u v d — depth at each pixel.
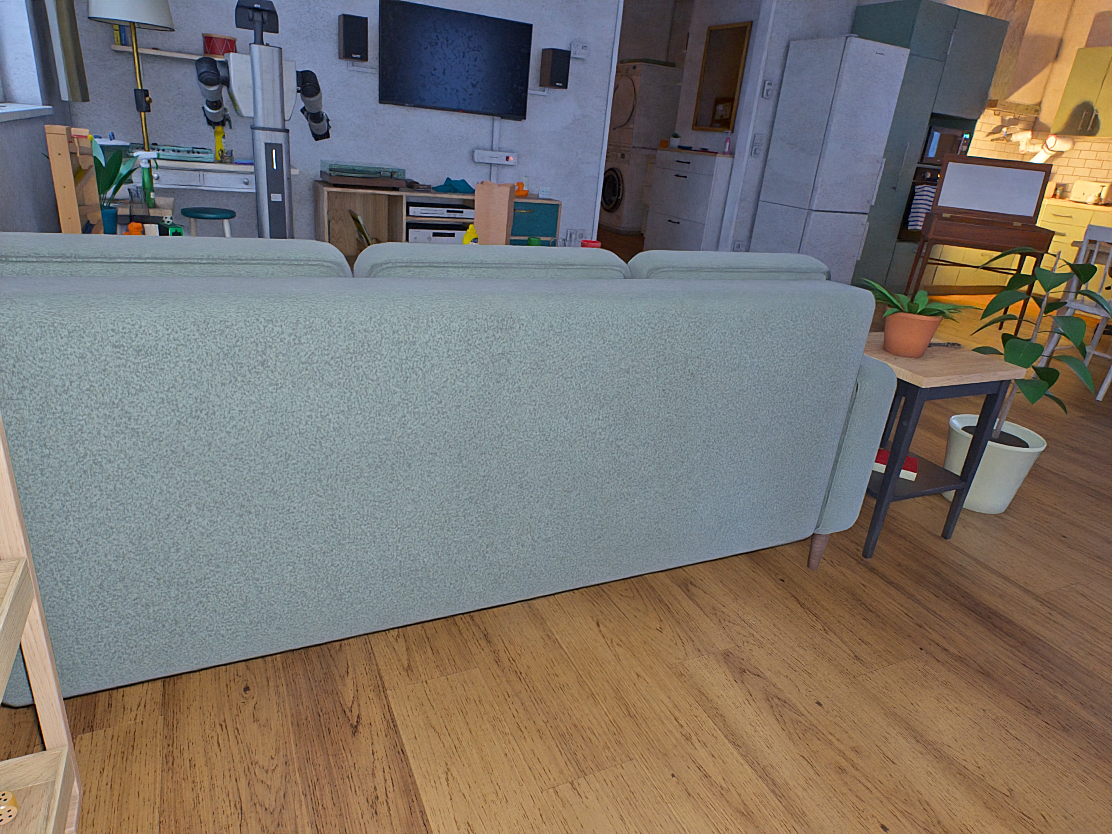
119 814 1.076
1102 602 1.902
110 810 1.080
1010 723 1.444
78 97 3.099
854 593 1.825
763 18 5.256
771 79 5.415
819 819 1.189
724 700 1.424
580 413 1.309
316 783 1.158
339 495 1.151
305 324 1.026
